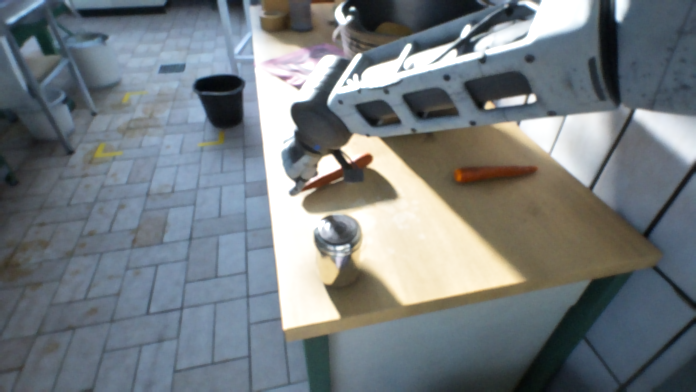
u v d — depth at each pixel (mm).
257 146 2350
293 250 572
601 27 211
